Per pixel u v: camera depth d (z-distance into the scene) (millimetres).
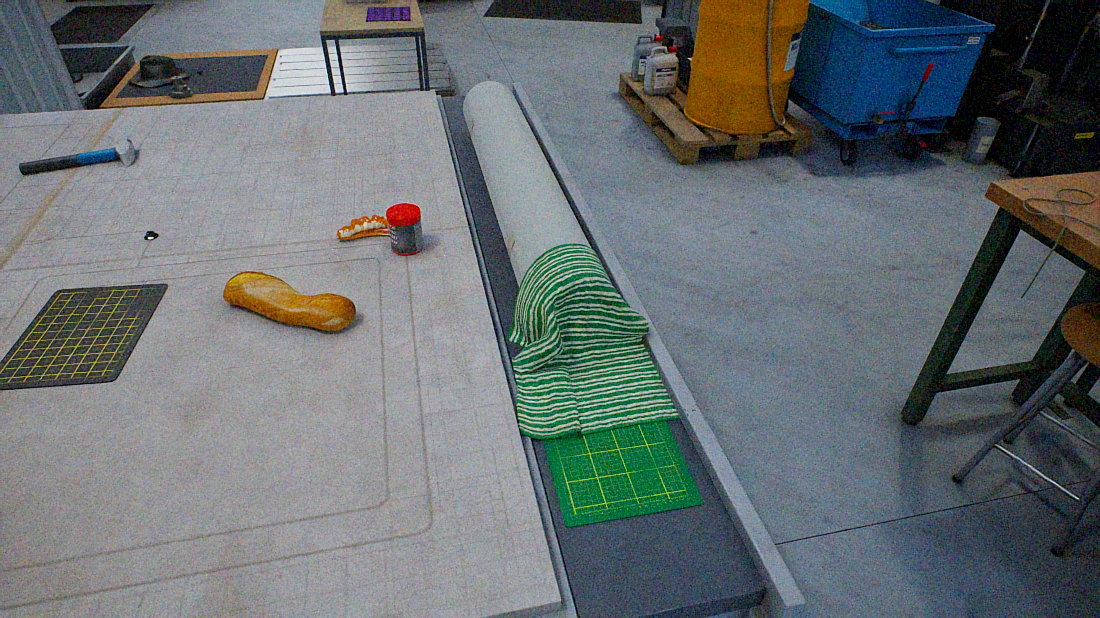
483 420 1114
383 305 1361
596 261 1298
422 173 1845
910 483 2022
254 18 6072
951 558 1822
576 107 4465
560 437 1130
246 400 1139
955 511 1945
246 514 959
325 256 1502
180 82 3901
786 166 3797
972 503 1970
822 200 3476
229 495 984
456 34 5795
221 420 1102
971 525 1908
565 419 1145
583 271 1231
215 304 1352
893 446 2139
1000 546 1855
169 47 5327
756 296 2780
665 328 2597
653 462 1092
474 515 966
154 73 4065
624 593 912
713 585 924
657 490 1047
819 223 3282
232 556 906
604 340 1297
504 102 1927
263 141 1993
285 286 1311
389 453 1054
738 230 3211
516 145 1683
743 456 2093
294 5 6479
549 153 1994
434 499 986
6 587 864
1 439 1060
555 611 879
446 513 967
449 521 957
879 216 3352
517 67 5111
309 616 842
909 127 3671
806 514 1926
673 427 1158
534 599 866
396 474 1021
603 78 4948
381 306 1358
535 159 1633
